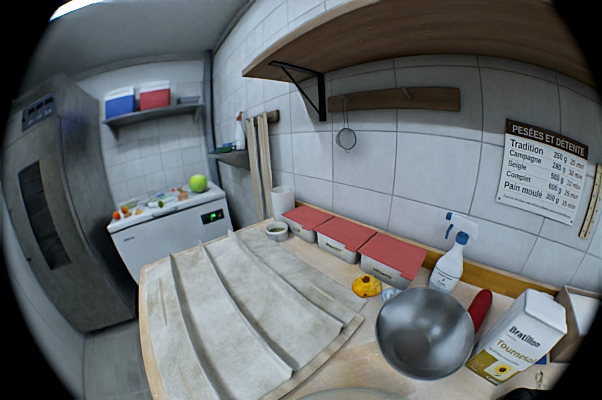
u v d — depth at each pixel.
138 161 1.280
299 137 0.764
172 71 1.258
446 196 0.387
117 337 0.510
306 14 0.507
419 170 0.432
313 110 0.660
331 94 0.577
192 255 0.527
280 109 0.810
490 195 0.287
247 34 0.863
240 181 1.451
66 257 0.442
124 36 0.475
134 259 0.926
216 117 1.636
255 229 0.739
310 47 0.350
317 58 0.422
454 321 0.210
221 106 1.455
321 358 0.234
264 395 0.156
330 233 0.555
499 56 0.149
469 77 0.245
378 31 0.249
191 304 0.330
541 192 0.159
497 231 0.279
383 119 0.469
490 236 0.296
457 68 0.258
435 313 0.257
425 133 0.391
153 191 1.472
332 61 0.443
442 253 0.402
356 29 0.254
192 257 0.517
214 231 1.469
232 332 0.279
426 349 0.209
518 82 0.143
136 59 0.879
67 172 0.358
